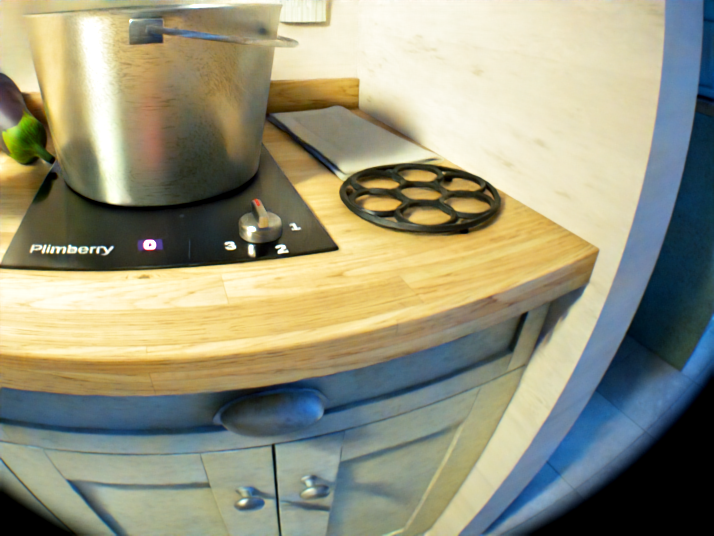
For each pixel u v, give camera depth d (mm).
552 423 384
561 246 366
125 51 393
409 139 715
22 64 736
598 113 364
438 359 378
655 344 1038
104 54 392
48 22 396
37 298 281
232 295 320
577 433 817
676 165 328
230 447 326
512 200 477
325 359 277
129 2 775
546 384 387
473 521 447
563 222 405
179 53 409
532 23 448
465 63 575
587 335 345
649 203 321
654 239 343
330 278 347
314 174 572
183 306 302
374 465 404
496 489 410
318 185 537
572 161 397
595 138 367
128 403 296
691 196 1022
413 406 377
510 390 429
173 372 247
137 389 243
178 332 272
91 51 391
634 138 320
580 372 362
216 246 385
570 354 363
